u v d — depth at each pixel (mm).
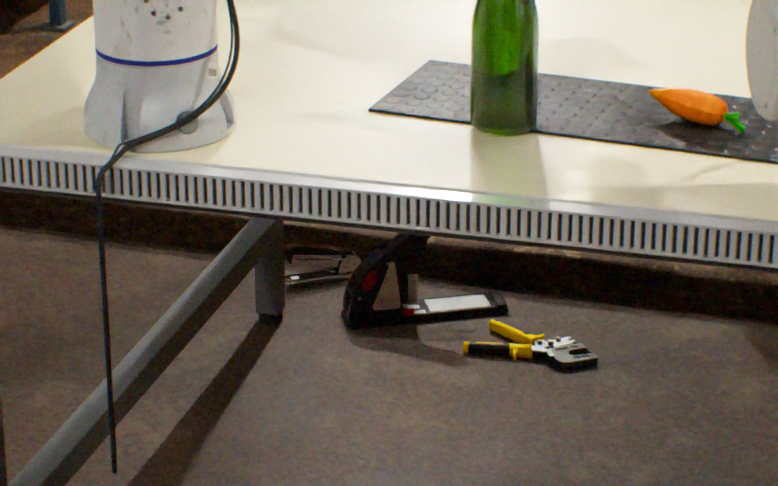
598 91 2874
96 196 2612
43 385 3887
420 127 2752
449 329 4109
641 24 3183
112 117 2667
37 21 5773
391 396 3842
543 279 4266
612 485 3533
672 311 4186
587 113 2789
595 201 2505
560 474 3569
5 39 5617
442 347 4034
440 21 3200
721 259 2452
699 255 2459
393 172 2598
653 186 2551
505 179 2574
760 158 2628
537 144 2690
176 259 4438
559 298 4246
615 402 3818
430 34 3138
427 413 3779
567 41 3103
